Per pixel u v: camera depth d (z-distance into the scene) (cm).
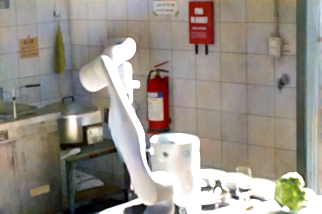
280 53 498.5
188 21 550.5
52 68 629.6
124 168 599.9
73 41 637.4
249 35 516.0
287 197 315.0
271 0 500.7
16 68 605.6
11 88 604.0
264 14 505.8
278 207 323.7
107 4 604.4
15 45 603.0
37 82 620.6
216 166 550.3
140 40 585.1
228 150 541.0
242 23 518.7
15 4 599.7
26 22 608.2
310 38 489.0
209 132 550.6
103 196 588.0
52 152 551.2
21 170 534.1
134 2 584.2
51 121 549.3
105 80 263.5
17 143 529.8
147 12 576.5
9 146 525.5
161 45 571.2
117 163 620.3
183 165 313.5
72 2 632.0
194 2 539.4
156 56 576.0
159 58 574.2
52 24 625.8
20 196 535.4
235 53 525.9
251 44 515.9
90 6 617.9
